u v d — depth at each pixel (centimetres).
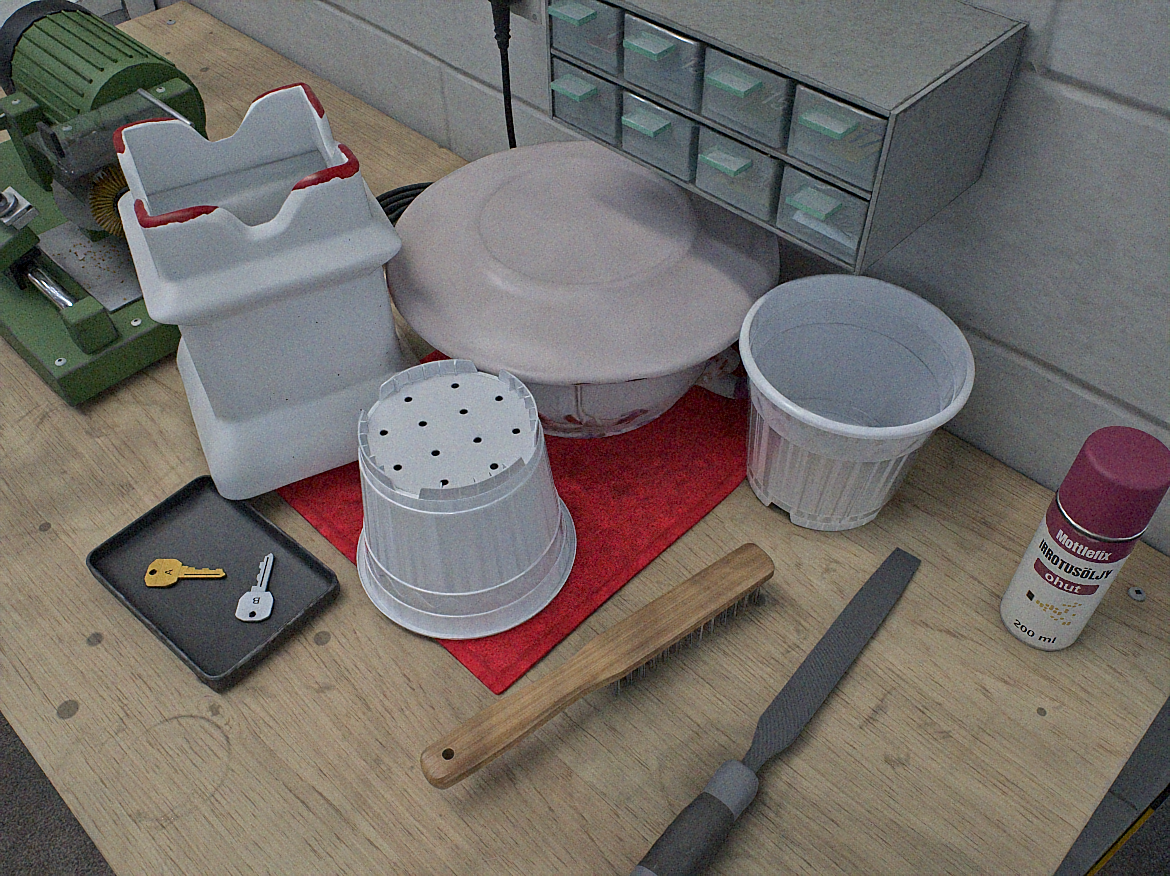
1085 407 73.8
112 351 84.9
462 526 63.8
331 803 62.9
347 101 120.7
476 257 75.3
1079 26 60.0
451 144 113.5
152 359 88.2
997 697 67.3
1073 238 67.4
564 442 82.6
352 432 76.5
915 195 62.2
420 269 76.1
